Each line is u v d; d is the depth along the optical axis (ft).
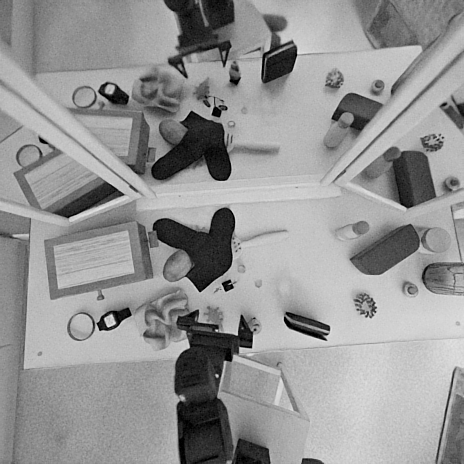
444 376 4.503
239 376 4.530
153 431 4.419
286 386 3.633
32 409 4.487
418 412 4.427
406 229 2.183
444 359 4.541
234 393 2.844
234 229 2.327
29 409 4.487
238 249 2.290
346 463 4.328
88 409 4.477
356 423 4.410
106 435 4.418
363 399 4.461
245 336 1.857
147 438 4.405
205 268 2.255
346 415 4.428
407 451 4.347
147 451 4.377
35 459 4.380
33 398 4.511
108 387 4.523
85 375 4.554
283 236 2.289
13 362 4.488
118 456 4.372
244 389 4.500
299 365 4.547
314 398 4.470
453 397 4.345
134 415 4.457
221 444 1.321
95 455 4.378
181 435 1.360
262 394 4.486
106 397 4.501
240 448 2.537
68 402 4.496
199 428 1.392
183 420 1.448
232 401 2.770
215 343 1.716
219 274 2.284
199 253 2.213
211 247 2.208
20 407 4.494
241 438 2.719
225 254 2.208
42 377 4.557
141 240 2.182
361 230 1.973
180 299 2.249
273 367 4.160
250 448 2.626
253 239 2.297
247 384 4.511
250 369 4.545
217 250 2.206
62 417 4.464
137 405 4.478
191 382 1.360
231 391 2.869
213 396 1.428
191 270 2.252
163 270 2.241
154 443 4.393
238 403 2.766
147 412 4.461
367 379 4.505
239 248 2.258
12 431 4.411
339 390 4.484
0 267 4.233
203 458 1.311
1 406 4.094
